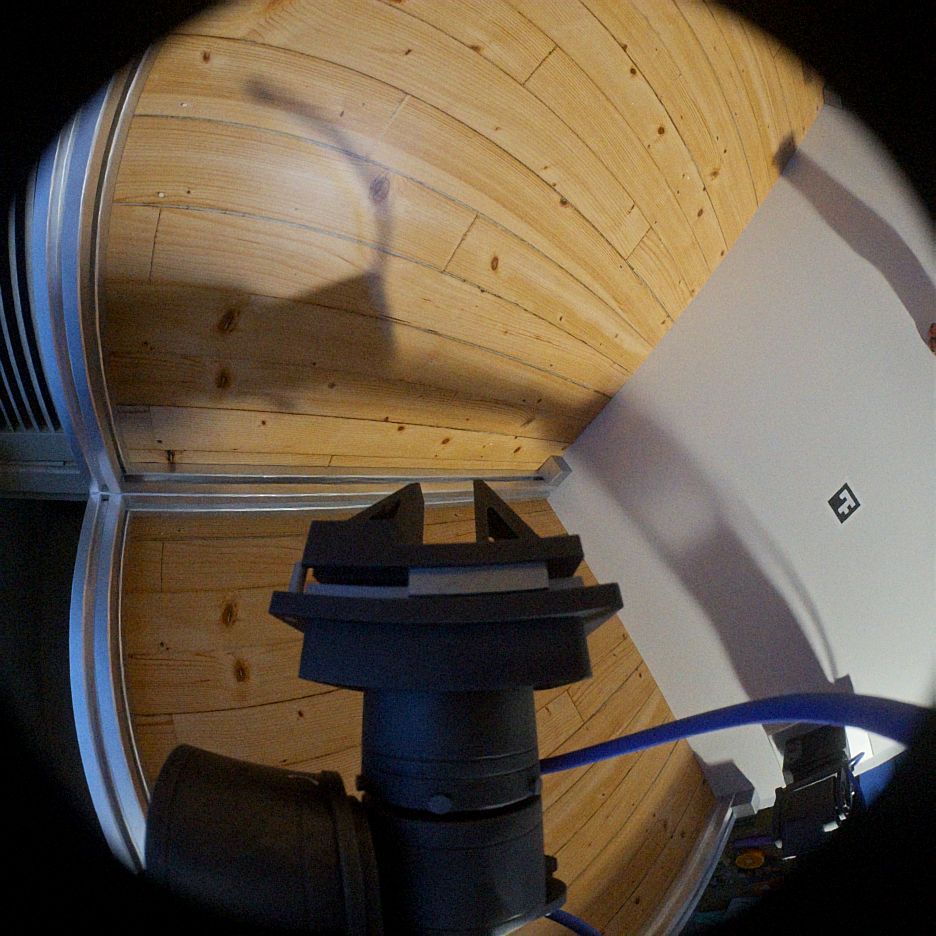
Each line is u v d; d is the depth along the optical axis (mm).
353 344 246
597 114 140
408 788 52
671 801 228
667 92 117
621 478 483
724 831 159
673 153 176
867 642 146
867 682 124
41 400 159
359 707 219
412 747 60
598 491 515
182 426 213
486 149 154
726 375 346
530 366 358
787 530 275
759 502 311
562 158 172
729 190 220
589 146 165
